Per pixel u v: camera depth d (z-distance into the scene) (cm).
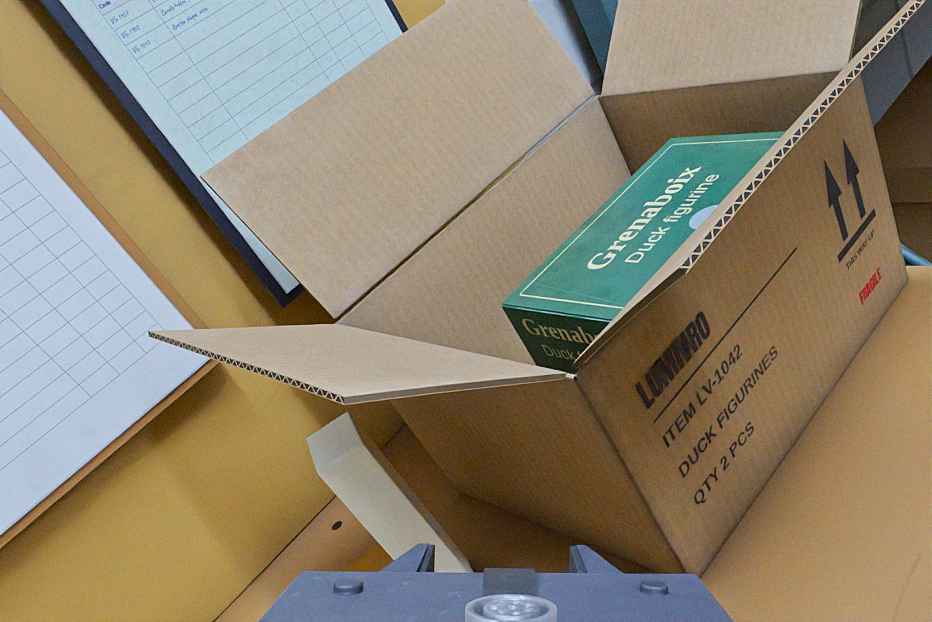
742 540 51.9
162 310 58.8
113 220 56.0
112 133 57.3
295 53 63.0
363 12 66.4
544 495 55.0
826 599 46.4
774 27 58.5
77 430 56.0
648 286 35.8
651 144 70.1
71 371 55.3
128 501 61.3
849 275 57.3
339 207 57.6
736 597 48.9
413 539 52.6
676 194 54.0
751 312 50.0
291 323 68.4
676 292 44.9
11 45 52.7
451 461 62.0
